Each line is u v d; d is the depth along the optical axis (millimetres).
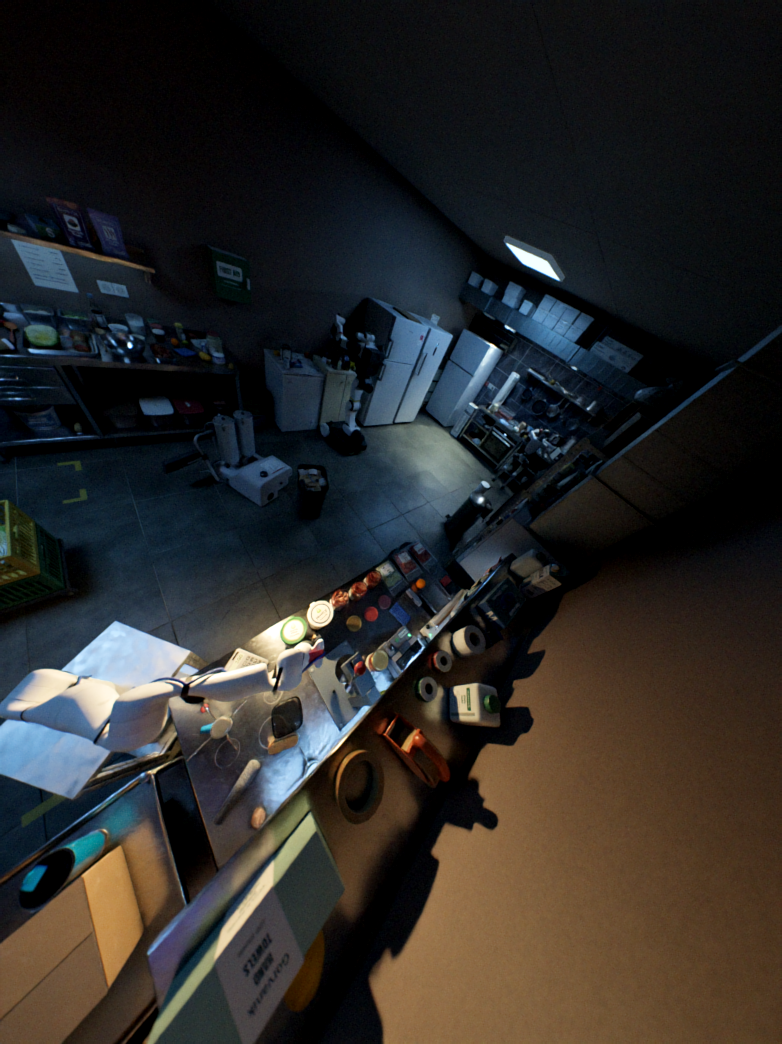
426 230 3064
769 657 331
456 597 1532
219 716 854
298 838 409
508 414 5084
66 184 1489
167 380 2564
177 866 649
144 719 477
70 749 712
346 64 1268
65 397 1744
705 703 342
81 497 1850
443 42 858
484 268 4068
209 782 753
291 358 2913
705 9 465
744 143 645
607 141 881
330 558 2354
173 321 2268
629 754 357
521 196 1606
